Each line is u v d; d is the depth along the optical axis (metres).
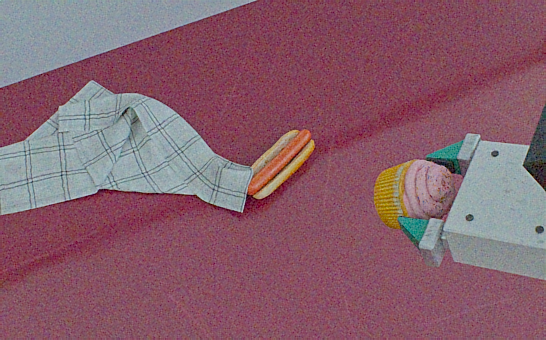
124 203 0.986
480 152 0.583
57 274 0.931
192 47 1.128
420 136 1.055
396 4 1.186
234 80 1.098
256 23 1.157
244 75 1.103
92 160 1.010
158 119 1.032
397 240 0.969
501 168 0.565
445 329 0.909
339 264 0.949
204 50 1.126
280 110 1.072
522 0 1.198
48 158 1.011
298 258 0.952
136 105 1.012
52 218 0.972
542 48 1.147
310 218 0.982
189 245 0.957
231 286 0.930
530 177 0.549
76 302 0.913
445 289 0.936
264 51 1.128
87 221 0.971
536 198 0.535
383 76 1.110
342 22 1.163
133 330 0.897
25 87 1.080
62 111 1.044
